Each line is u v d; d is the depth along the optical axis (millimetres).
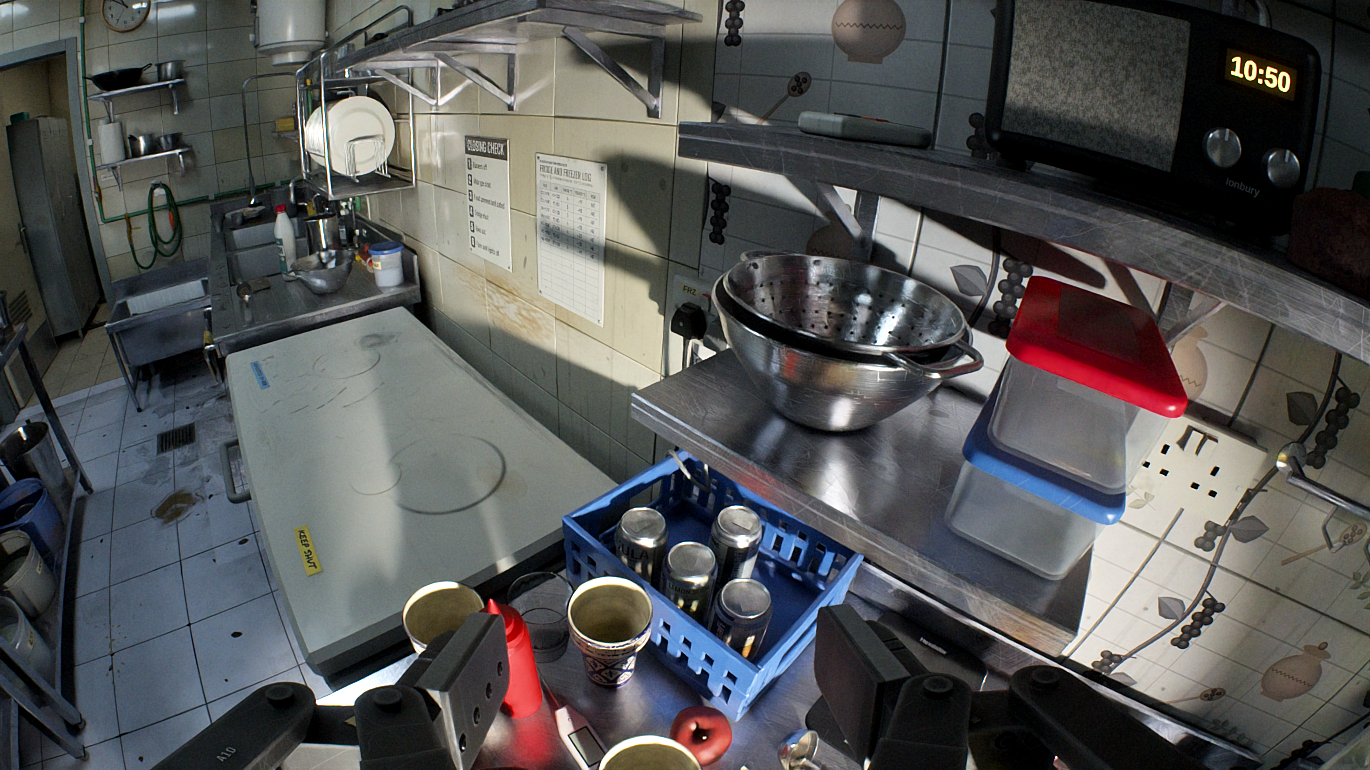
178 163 2204
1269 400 261
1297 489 236
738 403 484
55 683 632
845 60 510
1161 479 332
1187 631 325
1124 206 214
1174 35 202
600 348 980
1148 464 344
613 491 658
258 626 1206
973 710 61
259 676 1053
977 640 508
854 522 343
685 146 407
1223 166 196
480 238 1219
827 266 543
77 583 1065
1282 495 249
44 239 2254
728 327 426
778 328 381
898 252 532
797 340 374
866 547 340
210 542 1453
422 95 1211
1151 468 339
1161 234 187
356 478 802
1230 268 161
